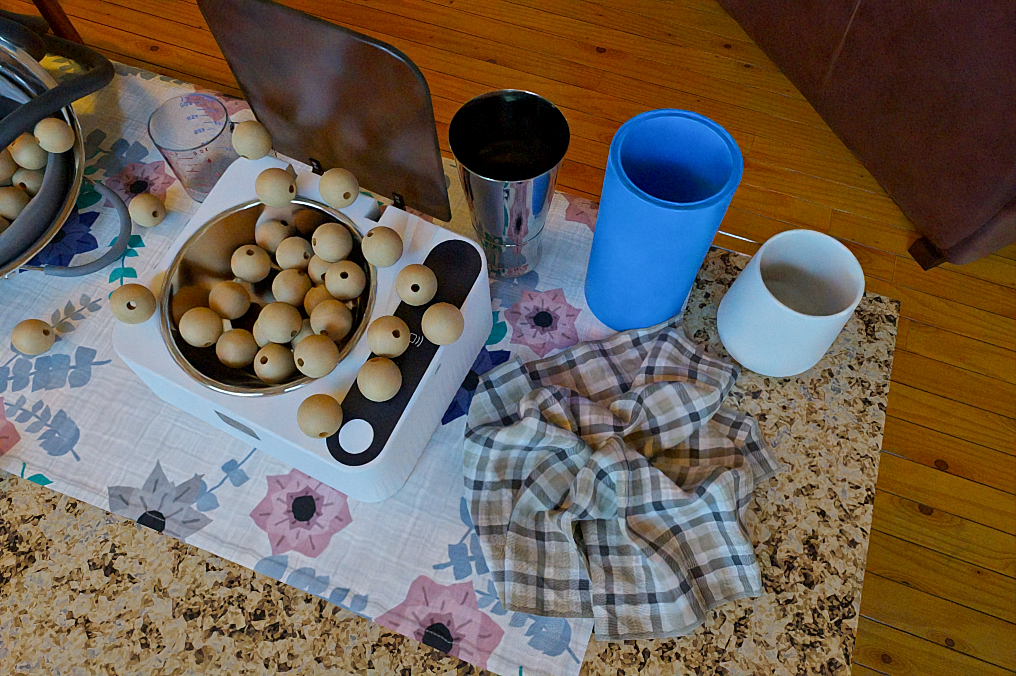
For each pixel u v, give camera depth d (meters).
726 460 0.541
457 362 0.550
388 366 0.474
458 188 0.678
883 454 1.519
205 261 0.560
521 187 0.501
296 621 0.503
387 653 0.494
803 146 1.916
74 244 0.647
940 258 1.694
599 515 0.520
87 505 0.539
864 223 1.800
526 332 0.610
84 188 0.676
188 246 0.542
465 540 0.529
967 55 1.368
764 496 0.548
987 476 1.499
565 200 0.675
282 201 0.533
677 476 0.542
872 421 0.577
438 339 0.485
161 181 0.681
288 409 0.494
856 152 1.791
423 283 0.493
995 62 1.319
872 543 1.432
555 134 0.540
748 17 1.961
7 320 0.610
